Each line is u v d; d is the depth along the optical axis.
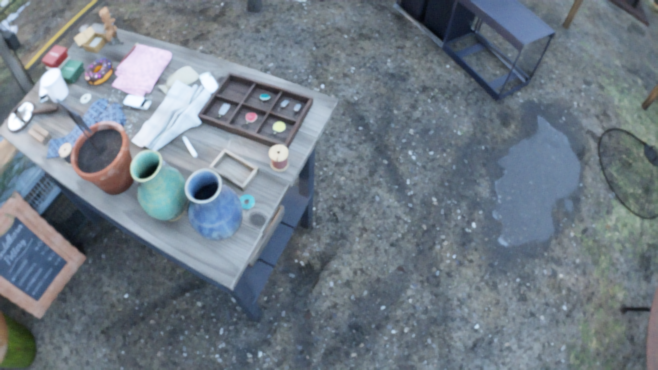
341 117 1.968
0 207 1.124
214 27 2.291
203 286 1.517
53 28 2.346
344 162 1.839
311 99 0.992
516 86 2.179
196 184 0.707
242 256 0.811
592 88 2.265
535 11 2.663
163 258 1.562
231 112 0.989
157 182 0.712
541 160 1.916
